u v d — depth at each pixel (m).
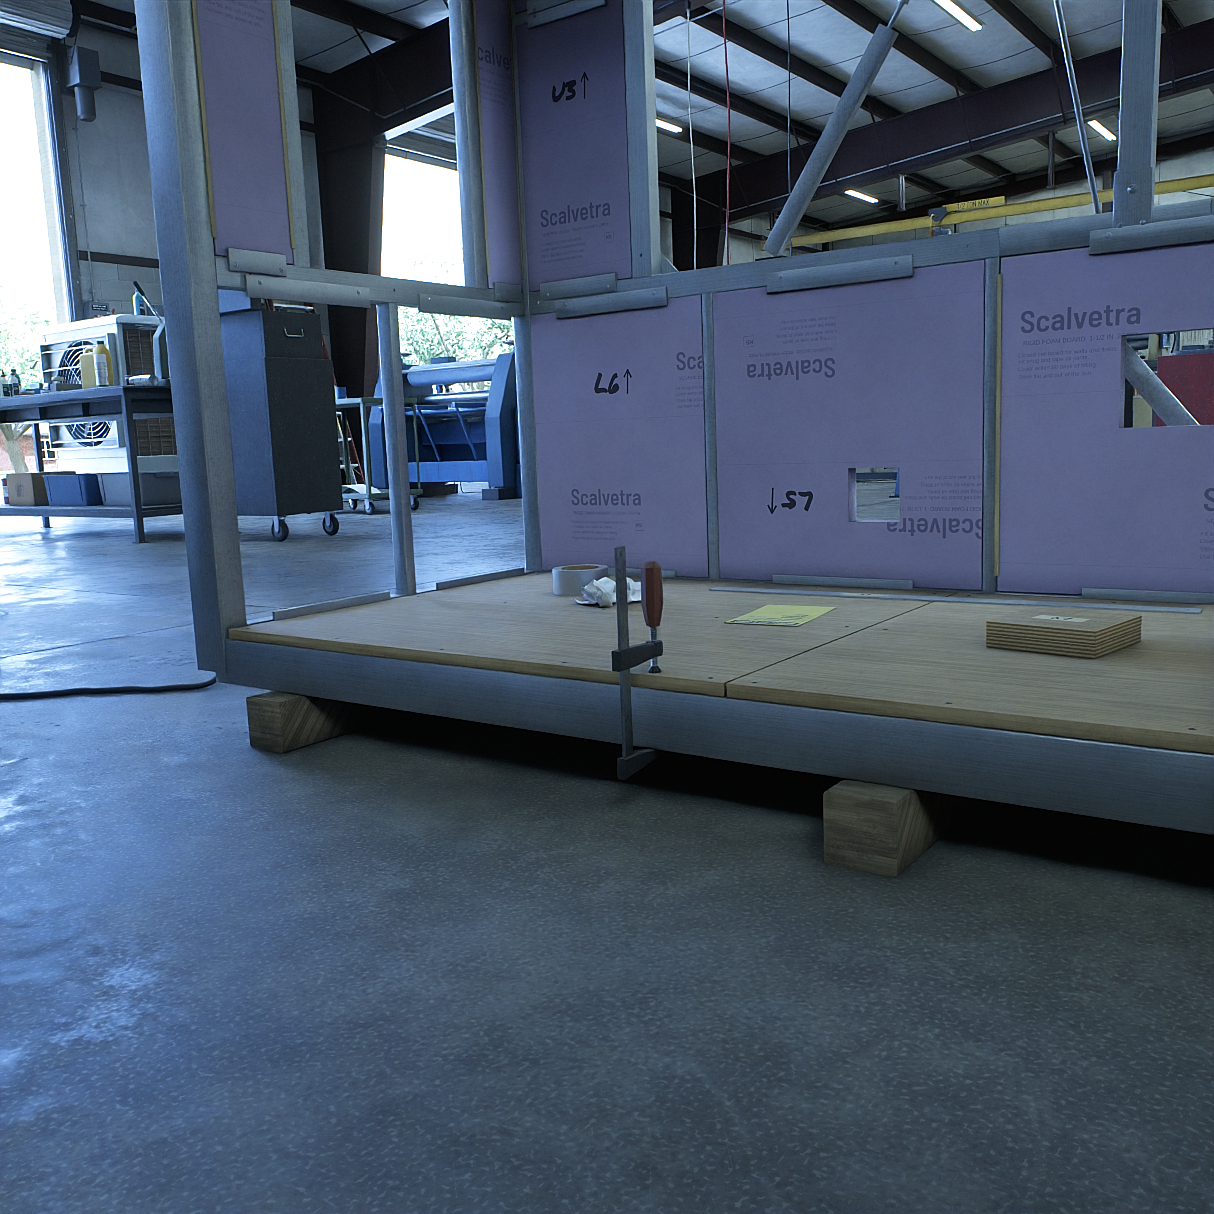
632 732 1.468
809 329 2.231
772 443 2.314
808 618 1.884
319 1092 0.892
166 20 1.871
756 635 1.749
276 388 6.140
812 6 12.914
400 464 2.348
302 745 1.922
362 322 13.229
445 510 8.628
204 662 2.064
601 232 2.484
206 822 1.555
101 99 11.208
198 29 1.916
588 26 2.428
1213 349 6.445
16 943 1.189
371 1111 0.863
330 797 1.644
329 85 12.994
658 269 2.444
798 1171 0.774
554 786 1.654
